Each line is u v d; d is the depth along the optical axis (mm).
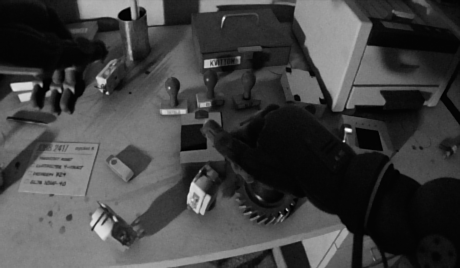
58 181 433
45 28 170
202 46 644
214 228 438
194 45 733
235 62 689
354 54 554
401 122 675
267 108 275
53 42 170
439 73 651
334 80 624
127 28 622
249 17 766
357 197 209
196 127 520
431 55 605
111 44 716
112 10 739
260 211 445
